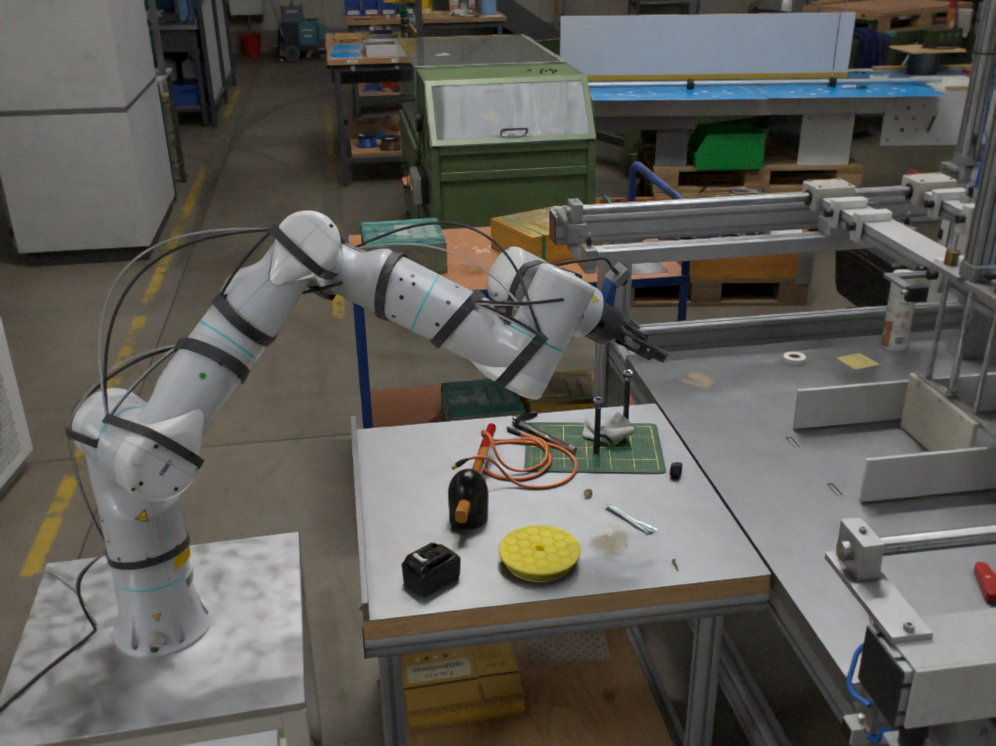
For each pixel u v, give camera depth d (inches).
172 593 63.32
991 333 76.44
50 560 121.37
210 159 311.68
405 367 170.52
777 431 88.50
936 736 50.77
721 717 96.83
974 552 71.95
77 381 166.92
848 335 118.80
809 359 102.25
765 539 73.60
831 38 233.62
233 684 61.51
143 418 57.32
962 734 48.50
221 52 390.87
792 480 81.02
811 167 225.54
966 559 71.20
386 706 69.24
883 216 95.93
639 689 86.19
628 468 82.91
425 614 66.47
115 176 214.27
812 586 68.54
